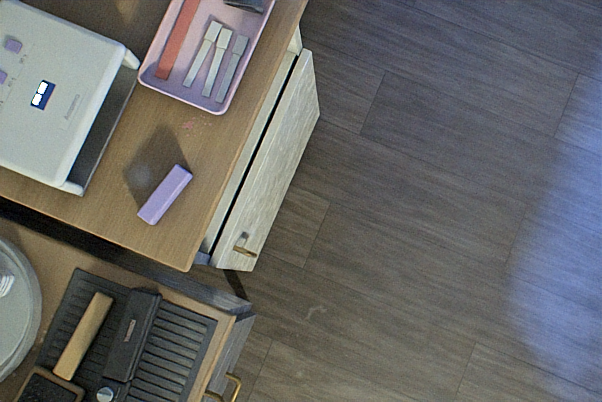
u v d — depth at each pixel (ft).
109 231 3.221
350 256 5.826
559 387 5.700
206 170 3.263
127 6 3.366
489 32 6.098
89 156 3.247
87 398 3.242
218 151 3.275
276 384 5.682
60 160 2.958
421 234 5.856
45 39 3.028
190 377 3.258
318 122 5.977
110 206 3.236
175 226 3.227
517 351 5.735
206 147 3.278
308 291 5.784
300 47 4.196
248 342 5.725
